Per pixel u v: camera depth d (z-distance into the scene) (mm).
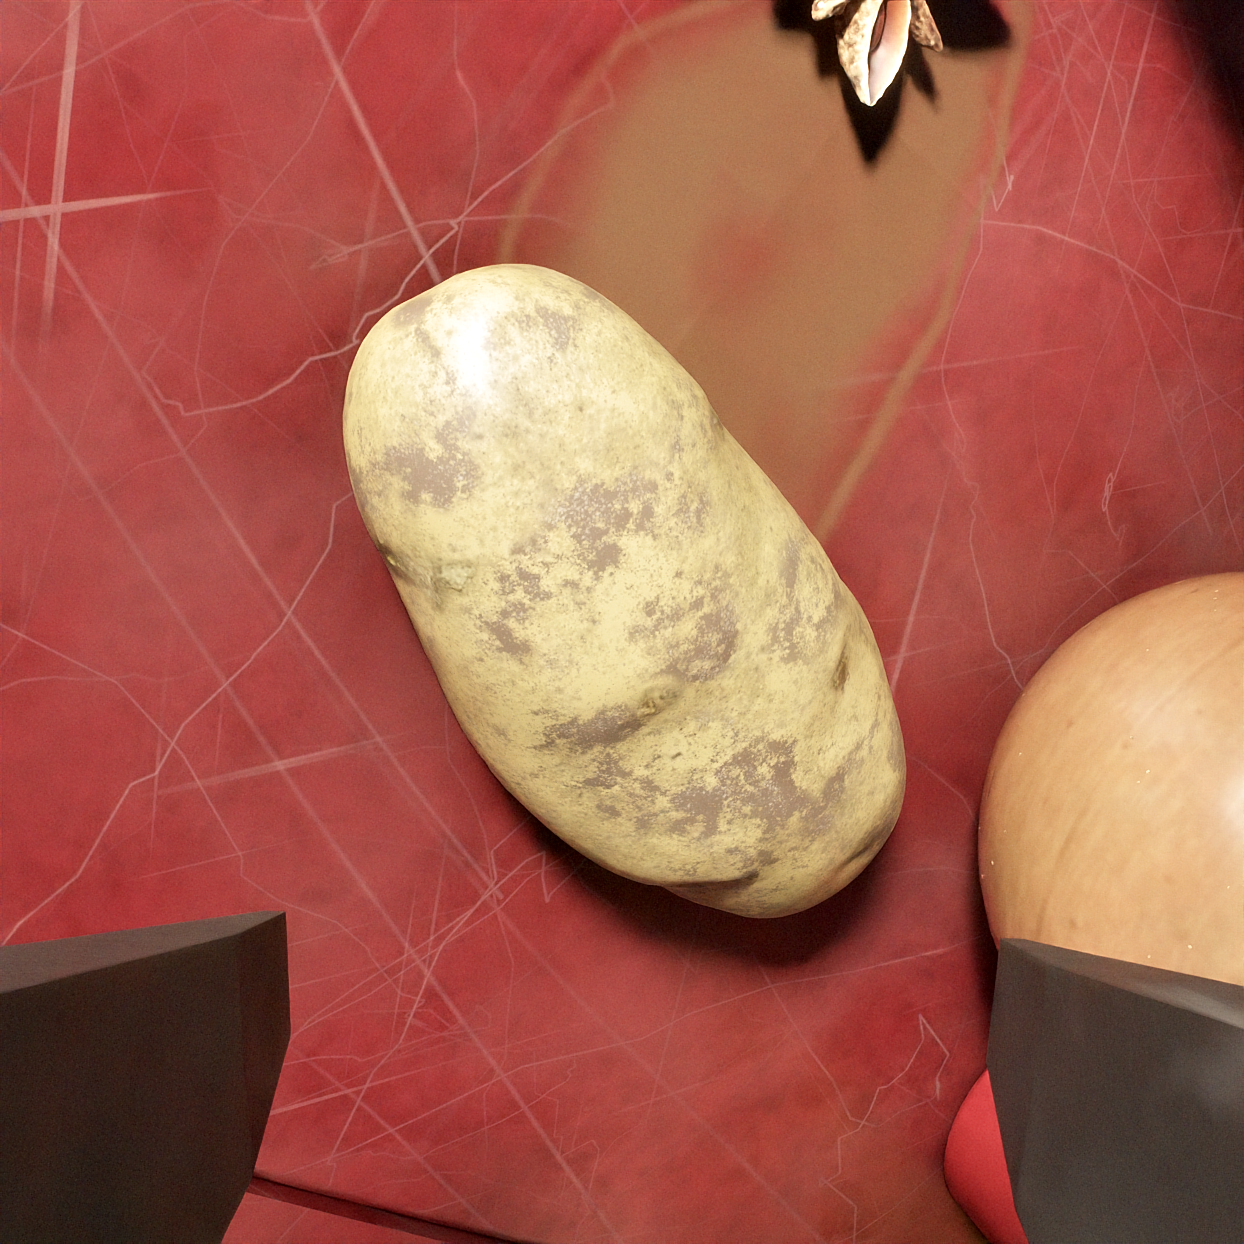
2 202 174
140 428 192
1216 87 241
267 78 181
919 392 240
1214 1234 89
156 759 212
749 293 221
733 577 194
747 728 204
